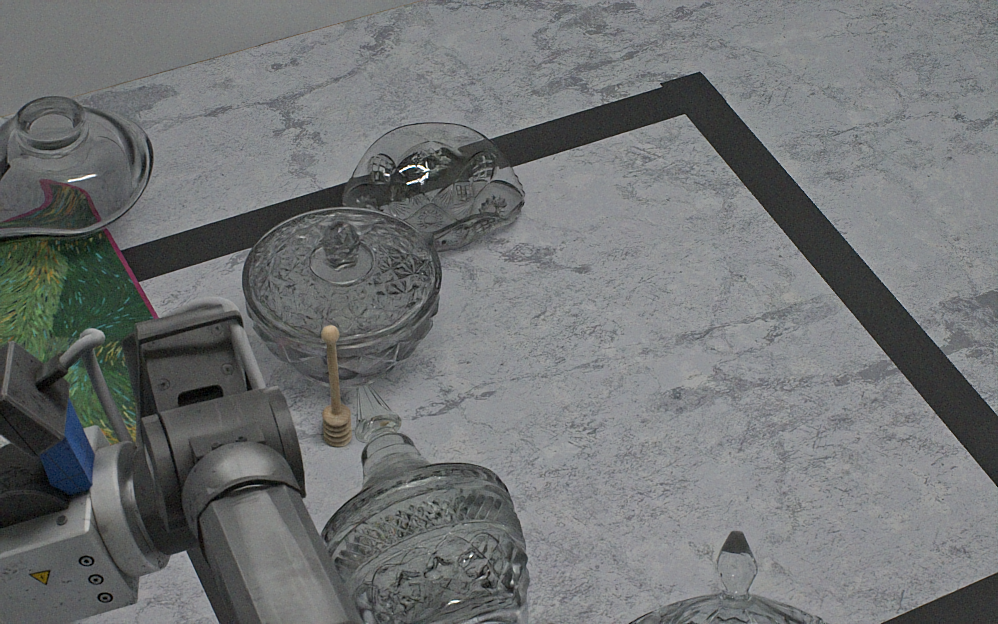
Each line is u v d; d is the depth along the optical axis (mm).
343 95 1737
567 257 1600
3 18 1649
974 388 1507
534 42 1791
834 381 1510
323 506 1421
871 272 1591
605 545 1400
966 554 1398
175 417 1002
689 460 1454
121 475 1081
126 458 1096
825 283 1583
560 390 1500
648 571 1384
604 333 1542
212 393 1073
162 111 1719
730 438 1469
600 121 1716
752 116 1724
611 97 1739
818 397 1499
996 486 1441
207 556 959
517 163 1678
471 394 1497
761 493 1434
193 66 1762
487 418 1480
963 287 1581
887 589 1376
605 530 1409
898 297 1573
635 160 1682
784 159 1685
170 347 1062
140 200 1641
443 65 1767
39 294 1561
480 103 1732
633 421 1480
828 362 1524
